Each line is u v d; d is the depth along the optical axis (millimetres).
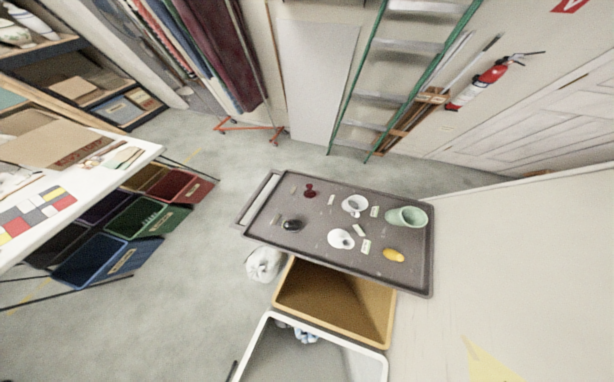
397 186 1559
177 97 2084
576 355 204
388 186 1559
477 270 353
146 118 2077
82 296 1073
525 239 300
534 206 308
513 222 329
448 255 435
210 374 881
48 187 759
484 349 287
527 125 1058
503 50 738
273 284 1112
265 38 990
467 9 610
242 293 1084
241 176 1622
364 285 723
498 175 1635
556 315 231
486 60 790
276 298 541
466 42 730
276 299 537
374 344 466
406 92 1070
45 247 1040
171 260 1195
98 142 879
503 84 868
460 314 347
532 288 264
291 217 547
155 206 1287
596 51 662
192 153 1796
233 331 978
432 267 441
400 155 1785
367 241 487
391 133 1352
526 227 306
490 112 1039
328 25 826
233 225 507
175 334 970
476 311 322
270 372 484
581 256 233
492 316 296
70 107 1509
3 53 1163
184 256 1210
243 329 983
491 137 1232
